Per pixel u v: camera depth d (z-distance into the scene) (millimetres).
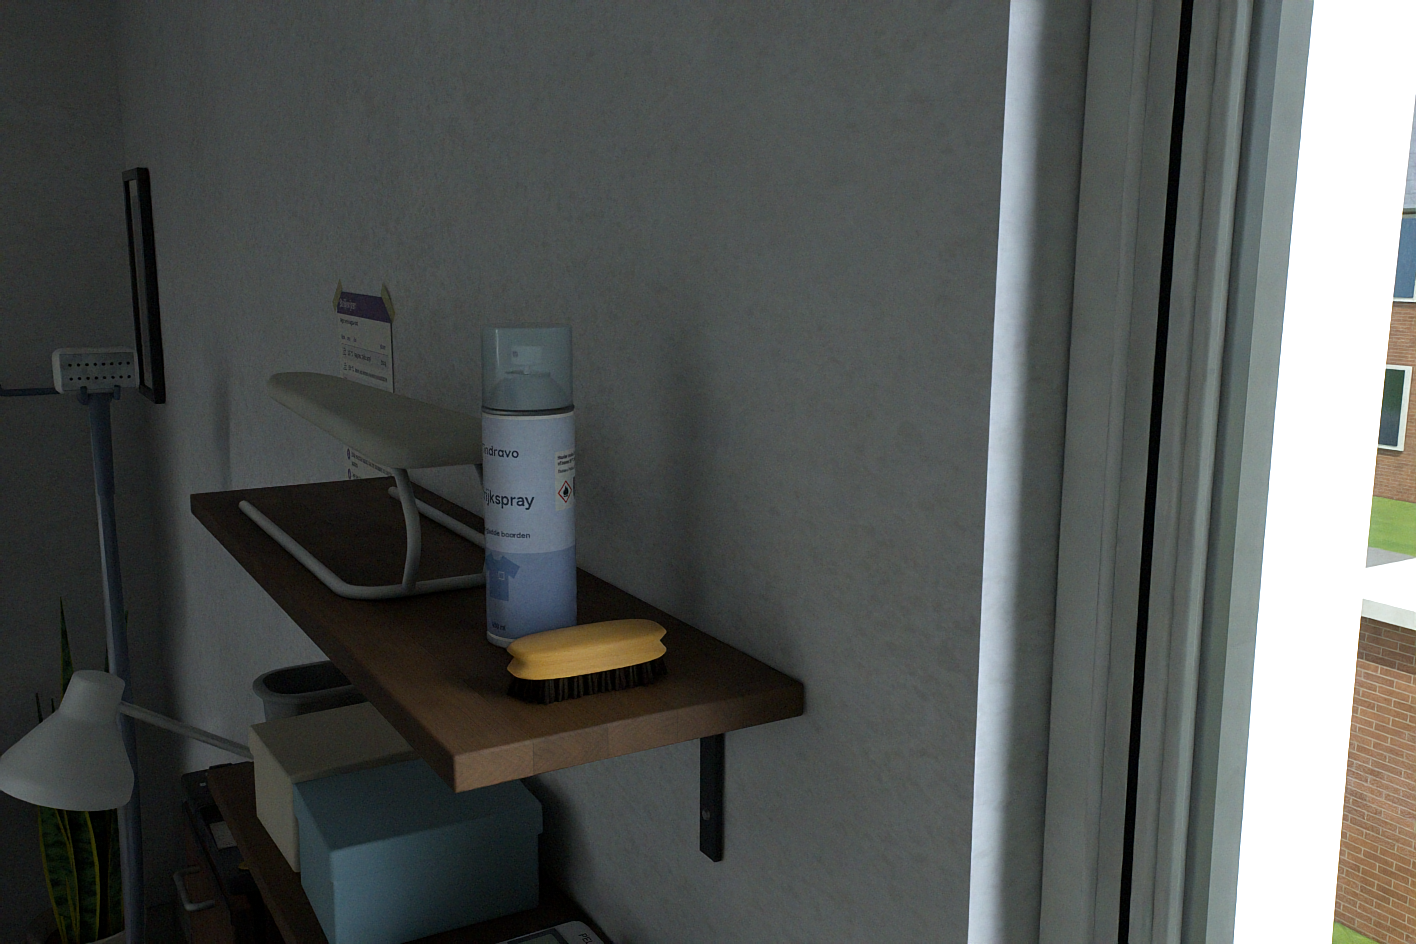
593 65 909
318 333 1638
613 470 937
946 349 614
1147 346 568
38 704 2823
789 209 717
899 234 637
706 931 874
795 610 746
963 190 595
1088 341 596
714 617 828
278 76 1695
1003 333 588
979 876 636
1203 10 530
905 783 671
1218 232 541
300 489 1300
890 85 633
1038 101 577
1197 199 541
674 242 831
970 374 601
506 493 780
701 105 788
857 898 717
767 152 731
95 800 1346
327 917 998
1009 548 612
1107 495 579
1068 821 634
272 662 2065
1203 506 563
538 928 1025
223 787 1285
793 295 720
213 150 2112
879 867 697
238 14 1862
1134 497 581
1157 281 560
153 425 3017
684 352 832
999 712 625
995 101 573
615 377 922
